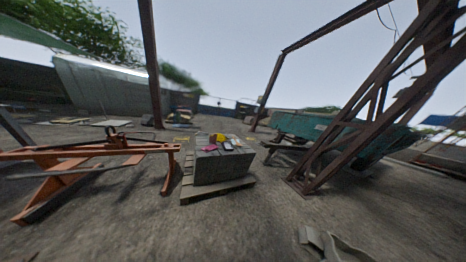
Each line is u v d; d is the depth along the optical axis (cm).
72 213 62.5
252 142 256.2
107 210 66.8
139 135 192.4
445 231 90.0
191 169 105.0
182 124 320.9
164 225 63.6
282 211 85.0
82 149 67.7
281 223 75.5
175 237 58.9
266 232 68.3
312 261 57.8
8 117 77.2
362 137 71.6
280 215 81.3
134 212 68.0
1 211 58.4
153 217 66.9
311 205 95.4
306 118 144.1
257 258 55.6
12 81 347.3
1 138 122.1
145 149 75.5
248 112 782.2
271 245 62.0
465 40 45.7
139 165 112.8
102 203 70.3
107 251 50.0
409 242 76.1
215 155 74.0
